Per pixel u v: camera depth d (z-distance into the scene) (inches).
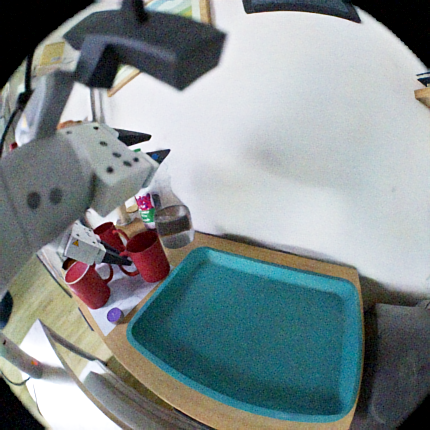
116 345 8.08
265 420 4.15
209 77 9.33
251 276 13.15
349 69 4.34
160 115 13.37
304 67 6.07
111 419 4.89
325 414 3.04
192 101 11.31
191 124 12.81
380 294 12.27
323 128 8.40
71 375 7.58
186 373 6.48
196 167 15.42
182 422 13.41
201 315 10.44
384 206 8.55
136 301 11.58
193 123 12.67
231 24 5.03
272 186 13.05
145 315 9.66
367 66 3.17
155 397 20.22
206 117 11.85
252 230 16.70
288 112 8.94
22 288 37.74
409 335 5.36
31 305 31.81
